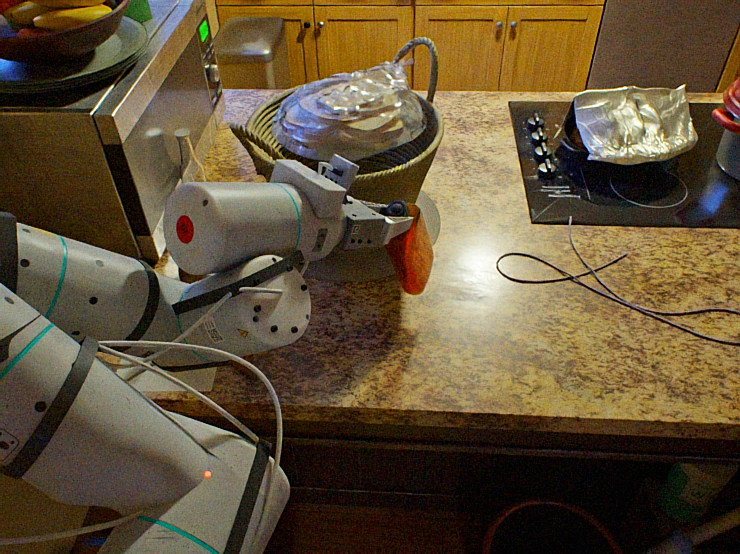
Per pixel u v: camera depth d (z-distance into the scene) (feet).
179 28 4.343
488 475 5.625
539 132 5.036
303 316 2.296
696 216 4.344
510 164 4.899
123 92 3.606
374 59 9.992
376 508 6.084
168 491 1.673
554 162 4.873
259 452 1.817
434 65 4.042
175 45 4.279
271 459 1.843
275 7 9.528
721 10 9.125
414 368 3.472
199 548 1.612
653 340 3.571
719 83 9.860
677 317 3.693
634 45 9.550
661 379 3.373
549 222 4.348
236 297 2.136
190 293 2.357
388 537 5.875
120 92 3.607
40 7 3.451
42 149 3.596
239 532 1.684
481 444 3.603
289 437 3.672
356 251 4.141
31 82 3.467
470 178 4.776
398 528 5.935
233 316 2.155
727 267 3.990
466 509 5.990
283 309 2.226
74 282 2.023
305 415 3.370
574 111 4.899
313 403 3.321
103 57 3.803
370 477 5.793
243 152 5.129
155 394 3.391
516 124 5.302
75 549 5.874
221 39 8.841
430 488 5.850
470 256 4.132
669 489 4.616
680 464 4.436
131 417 1.658
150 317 2.214
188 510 1.658
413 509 6.067
